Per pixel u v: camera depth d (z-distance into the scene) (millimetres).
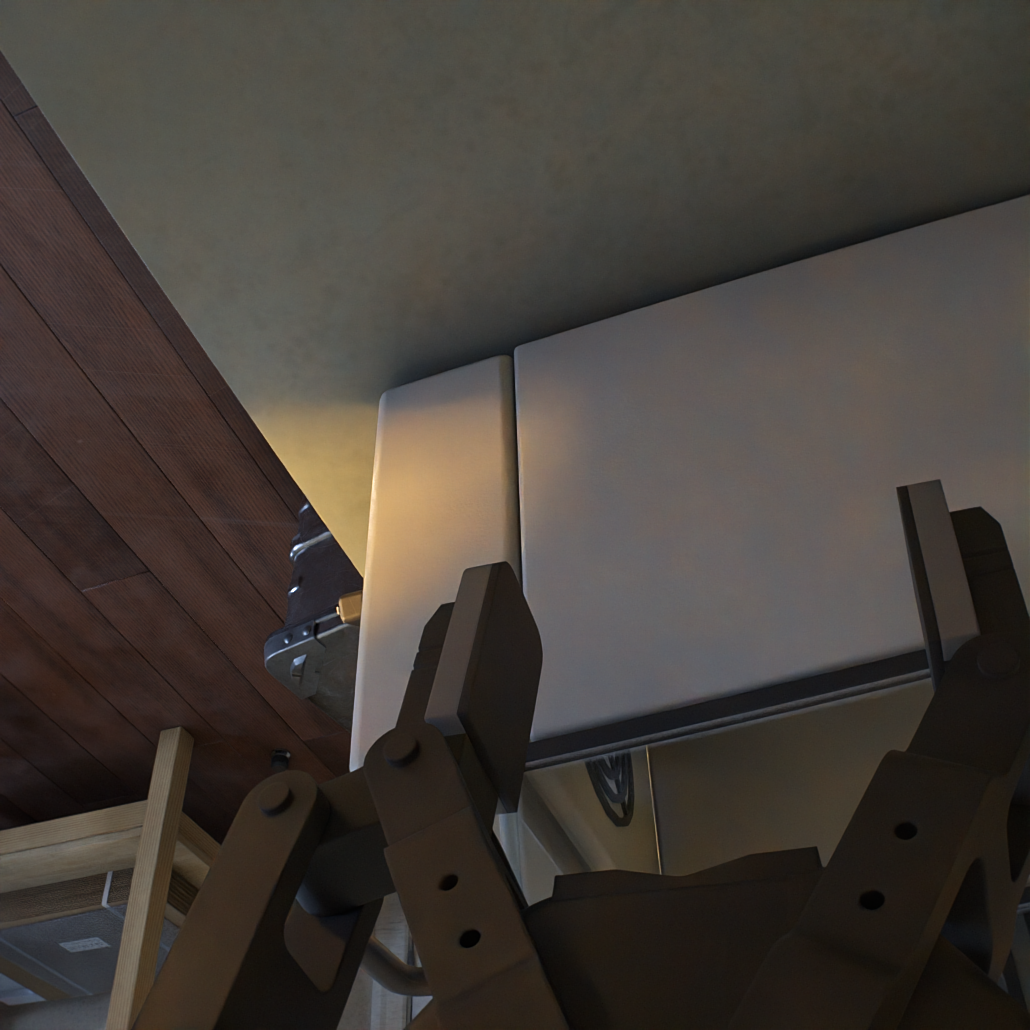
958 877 115
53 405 1483
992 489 228
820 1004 103
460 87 266
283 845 154
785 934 120
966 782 120
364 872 164
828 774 323
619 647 236
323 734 2037
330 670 1331
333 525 370
